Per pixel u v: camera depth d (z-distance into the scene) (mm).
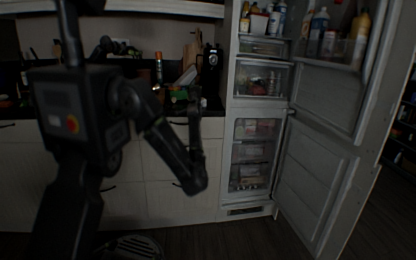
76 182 501
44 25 1176
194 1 1028
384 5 558
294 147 1155
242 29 1114
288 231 1466
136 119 504
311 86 1001
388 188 2010
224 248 1310
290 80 1217
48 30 1195
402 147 2431
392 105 596
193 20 1388
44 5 884
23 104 894
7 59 1182
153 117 492
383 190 1974
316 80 960
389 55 600
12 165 936
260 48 1238
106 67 500
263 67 1546
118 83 486
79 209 475
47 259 431
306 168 1075
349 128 764
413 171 2112
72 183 503
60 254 435
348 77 758
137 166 1105
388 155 2539
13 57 1190
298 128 1136
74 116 454
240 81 1268
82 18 1223
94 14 478
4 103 868
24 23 1135
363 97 683
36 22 1155
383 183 2098
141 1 974
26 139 903
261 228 1482
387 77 614
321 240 984
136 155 1077
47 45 1229
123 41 1334
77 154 526
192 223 1470
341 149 845
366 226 1513
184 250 1273
